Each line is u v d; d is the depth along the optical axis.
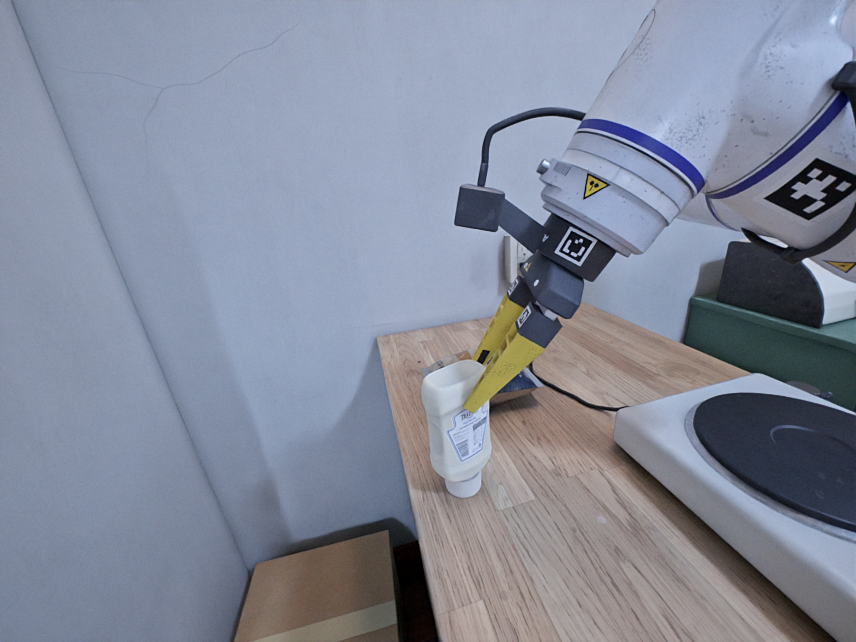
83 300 0.547
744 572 0.271
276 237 0.695
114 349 0.597
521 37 0.690
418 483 0.386
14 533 0.390
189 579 0.693
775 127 0.191
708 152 0.205
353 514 0.982
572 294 0.247
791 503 0.256
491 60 0.690
